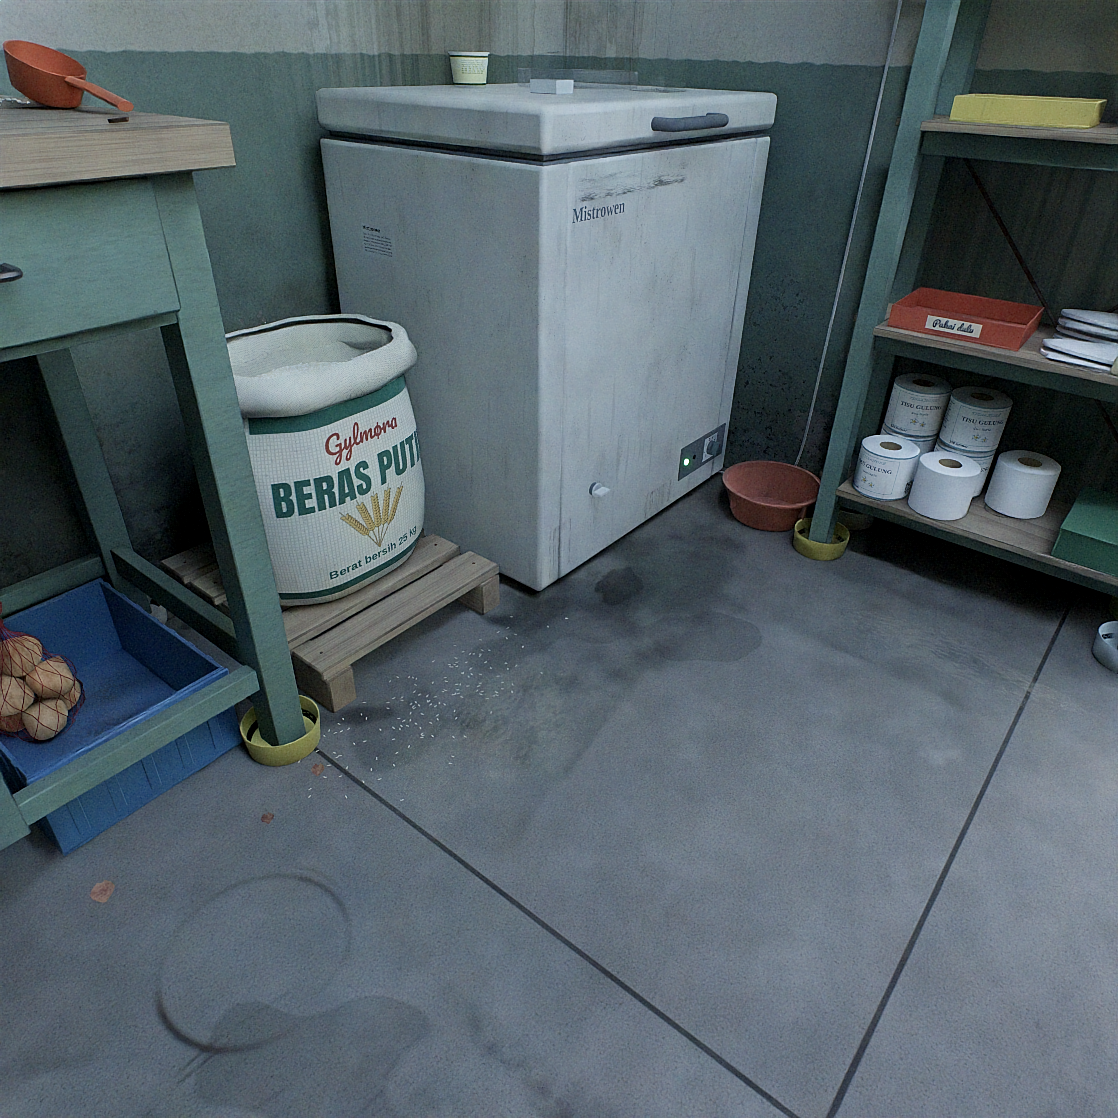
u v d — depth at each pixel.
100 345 1.335
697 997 0.925
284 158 1.468
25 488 1.323
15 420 1.276
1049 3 1.328
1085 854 1.102
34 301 0.735
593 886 1.045
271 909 1.008
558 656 1.437
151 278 0.808
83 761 0.989
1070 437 1.568
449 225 1.306
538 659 1.429
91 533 1.356
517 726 1.287
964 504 1.519
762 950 0.975
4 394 1.251
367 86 1.546
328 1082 0.842
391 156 1.325
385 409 1.311
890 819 1.146
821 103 1.605
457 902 1.021
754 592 1.619
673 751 1.248
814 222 1.707
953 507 1.515
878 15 1.484
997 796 1.185
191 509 1.573
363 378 1.224
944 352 1.431
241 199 1.433
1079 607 1.597
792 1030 0.896
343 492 1.282
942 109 1.418
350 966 0.948
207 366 0.907
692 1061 0.867
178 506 1.549
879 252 1.421
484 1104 0.828
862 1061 0.870
